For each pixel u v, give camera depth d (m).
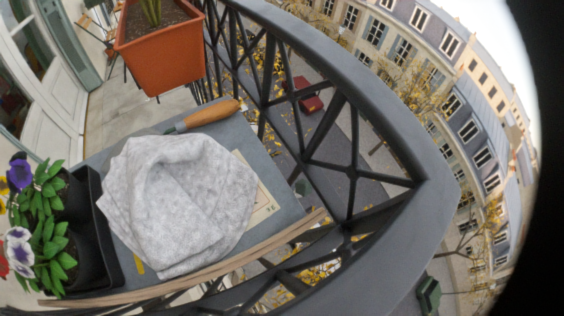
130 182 0.216
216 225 0.233
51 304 0.102
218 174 0.265
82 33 1.242
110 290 0.186
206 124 0.342
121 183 0.249
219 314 0.116
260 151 0.311
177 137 0.277
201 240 0.206
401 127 0.091
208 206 0.257
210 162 0.267
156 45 0.285
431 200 0.065
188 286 0.160
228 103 0.329
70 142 1.115
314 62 0.134
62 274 0.107
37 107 0.746
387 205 0.126
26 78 0.622
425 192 0.068
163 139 0.281
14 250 0.063
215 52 0.393
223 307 0.157
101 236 0.206
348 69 0.119
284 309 0.053
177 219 0.214
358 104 0.111
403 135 0.088
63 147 0.996
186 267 0.191
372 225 0.144
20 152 0.131
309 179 0.240
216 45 0.408
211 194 0.261
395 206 0.112
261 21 0.170
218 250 0.221
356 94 0.109
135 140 0.269
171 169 0.280
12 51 0.430
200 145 0.269
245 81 0.336
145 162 0.205
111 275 0.174
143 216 0.189
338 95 0.142
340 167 0.183
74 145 1.156
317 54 0.129
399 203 0.107
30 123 0.654
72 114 1.251
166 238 0.197
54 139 0.903
